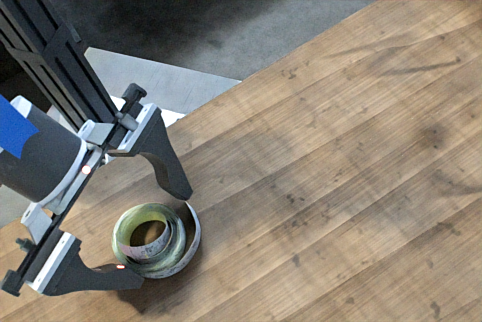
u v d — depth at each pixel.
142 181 0.458
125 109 0.394
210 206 0.437
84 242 0.437
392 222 0.409
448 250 0.393
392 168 0.432
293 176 0.441
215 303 0.397
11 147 0.319
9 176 0.332
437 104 0.456
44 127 0.339
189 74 1.063
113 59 1.111
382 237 0.405
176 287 0.407
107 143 0.382
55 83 0.755
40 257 0.350
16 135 0.320
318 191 0.431
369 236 0.406
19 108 0.330
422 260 0.392
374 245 0.402
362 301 0.383
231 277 0.405
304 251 0.408
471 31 0.489
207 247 0.420
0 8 0.625
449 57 0.478
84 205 0.454
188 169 0.458
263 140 0.462
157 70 1.079
